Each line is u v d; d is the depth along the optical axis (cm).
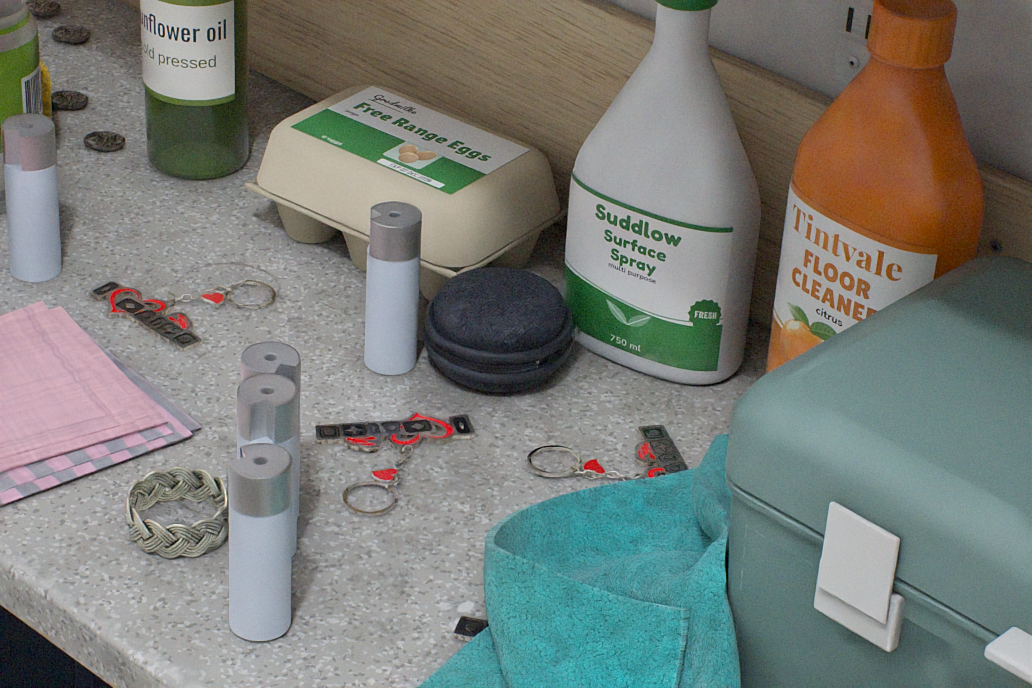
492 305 130.6
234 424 128.1
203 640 113.3
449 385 132.4
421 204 135.6
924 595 98.6
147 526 117.7
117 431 125.6
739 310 131.6
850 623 101.8
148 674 111.8
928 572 97.9
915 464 98.5
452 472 125.6
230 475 109.3
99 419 126.2
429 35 149.7
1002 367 104.7
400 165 138.0
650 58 126.9
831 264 121.4
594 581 114.8
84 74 160.9
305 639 113.8
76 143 152.9
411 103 144.5
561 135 144.9
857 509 99.4
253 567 111.1
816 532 101.7
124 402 127.8
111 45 164.7
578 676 109.3
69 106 156.0
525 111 146.2
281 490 109.3
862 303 120.9
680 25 125.0
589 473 125.8
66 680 175.3
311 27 157.1
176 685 110.7
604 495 121.9
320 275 141.3
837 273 121.3
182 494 121.8
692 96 126.3
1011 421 101.3
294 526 118.0
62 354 131.2
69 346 131.8
